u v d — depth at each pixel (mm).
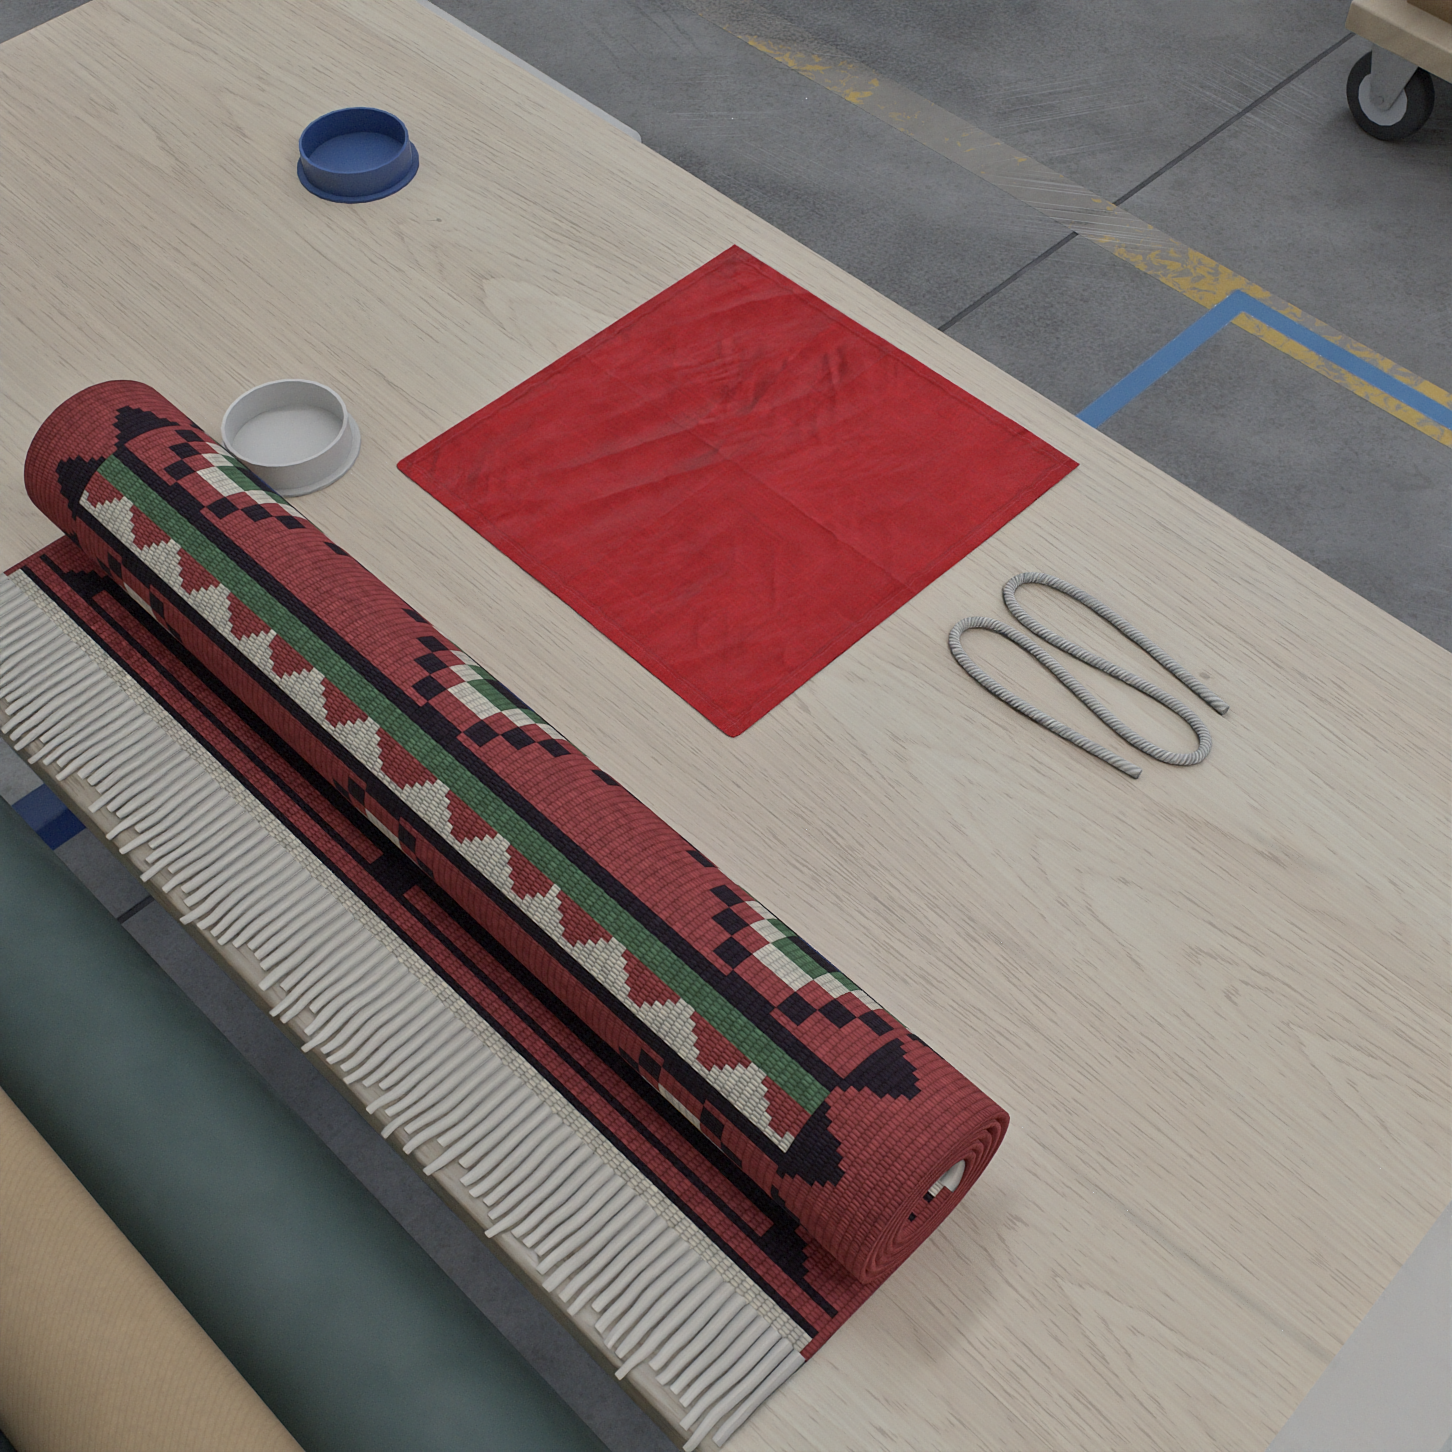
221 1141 825
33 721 956
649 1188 803
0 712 963
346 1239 804
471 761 838
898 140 2558
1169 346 2305
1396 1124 824
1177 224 2449
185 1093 840
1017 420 1089
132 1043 854
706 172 2517
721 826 920
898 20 2729
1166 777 937
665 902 793
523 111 1270
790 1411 751
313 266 1173
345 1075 840
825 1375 759
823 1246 759
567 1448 759
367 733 859
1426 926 885
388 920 884
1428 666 979
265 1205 805
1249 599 1007
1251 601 1006
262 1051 1734
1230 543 1031
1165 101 2609
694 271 1168
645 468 1066
